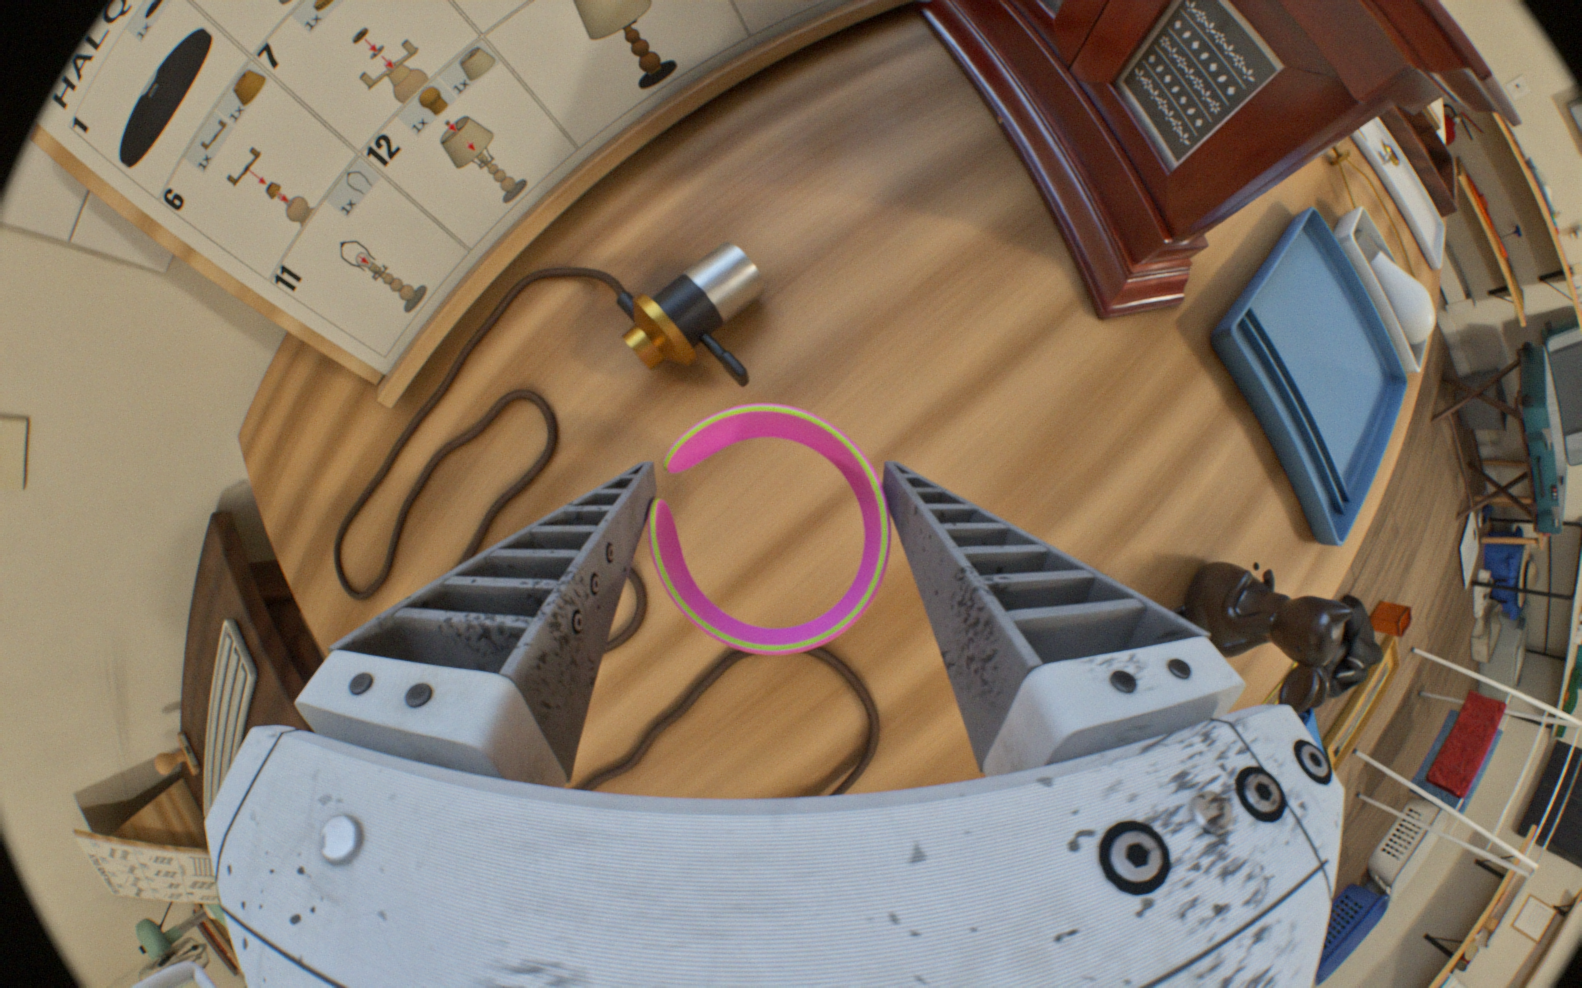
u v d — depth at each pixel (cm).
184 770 24.7
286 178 9.6
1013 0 15.3
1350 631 85.7
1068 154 18.8
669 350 18.8
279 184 9.5
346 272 15.1
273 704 23.0
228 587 22.8
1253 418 21.3
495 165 17.0
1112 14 10.9
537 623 6.6
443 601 7.4
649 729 22.3
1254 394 20.1
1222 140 10.6
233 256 9.5
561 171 19.6
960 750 22.1
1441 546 92.5
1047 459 21.6
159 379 12.6
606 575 9.8
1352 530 21.3
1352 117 5.1
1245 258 20.9
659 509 13.9
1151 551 21.6
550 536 9.7
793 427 15.4
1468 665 93.6
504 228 19.9
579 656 8.0
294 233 11.6
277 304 13.0
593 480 21.9
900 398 21.6
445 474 22.0
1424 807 83.4
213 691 22.3
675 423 21.8
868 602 13.0
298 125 8.3
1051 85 17.0
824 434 14.8
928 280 21.4
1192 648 6.3
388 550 21.8
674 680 22.2
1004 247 21.2
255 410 22.2
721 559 21.9
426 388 21.9
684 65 18.5
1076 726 5.2
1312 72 5.2
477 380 21.8
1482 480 90.2
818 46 20.8
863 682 22.0
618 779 22.4
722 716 22.2
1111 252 19.3
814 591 21.9
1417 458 91.8
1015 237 21.2
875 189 21.2
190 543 22.2
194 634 23.2
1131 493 21.6
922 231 21.3
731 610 22.0
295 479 22.2
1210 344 21.2
